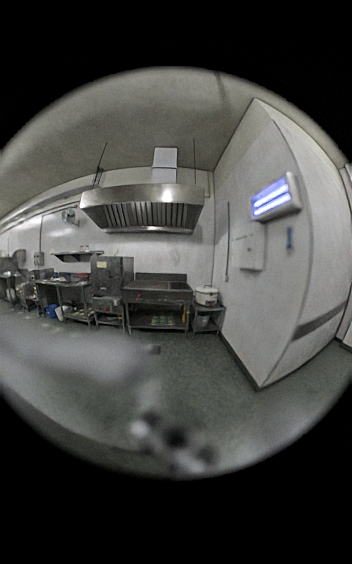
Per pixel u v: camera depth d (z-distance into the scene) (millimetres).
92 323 1681
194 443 100
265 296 802
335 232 382
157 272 2053
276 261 696
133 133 916
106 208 1438
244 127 568
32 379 360
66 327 1380
